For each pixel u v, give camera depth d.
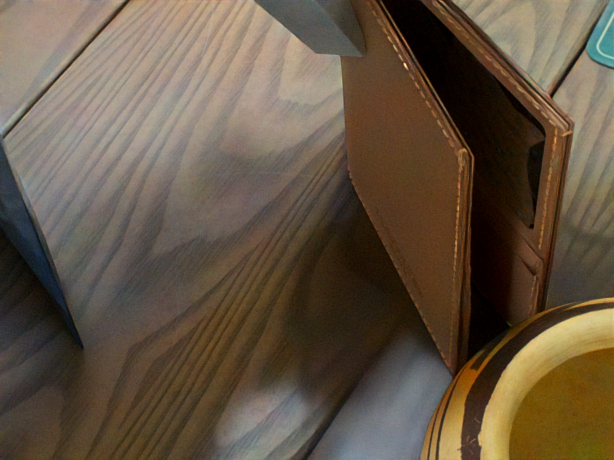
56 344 0.494
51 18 0.580
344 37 0.420
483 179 0.442
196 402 0.478
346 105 0.486
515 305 0.470
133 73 0.561
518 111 0.396
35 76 0.563
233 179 0.529
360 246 0.508
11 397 0.483
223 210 0.521
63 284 0.507
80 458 0.469
